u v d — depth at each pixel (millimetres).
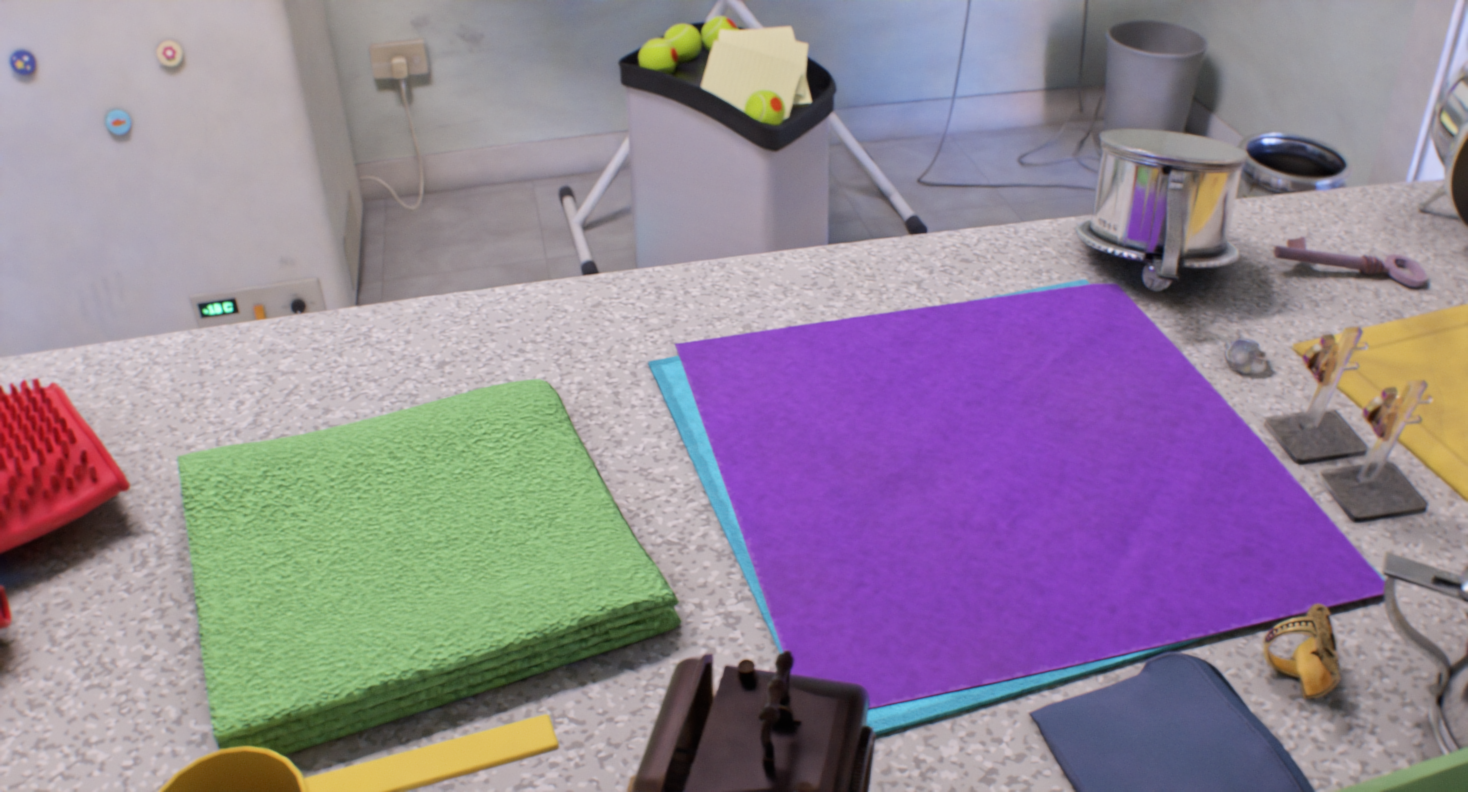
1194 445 505
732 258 644
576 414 540
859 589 446
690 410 536
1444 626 423
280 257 2109
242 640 414
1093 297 599
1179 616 429
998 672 413
